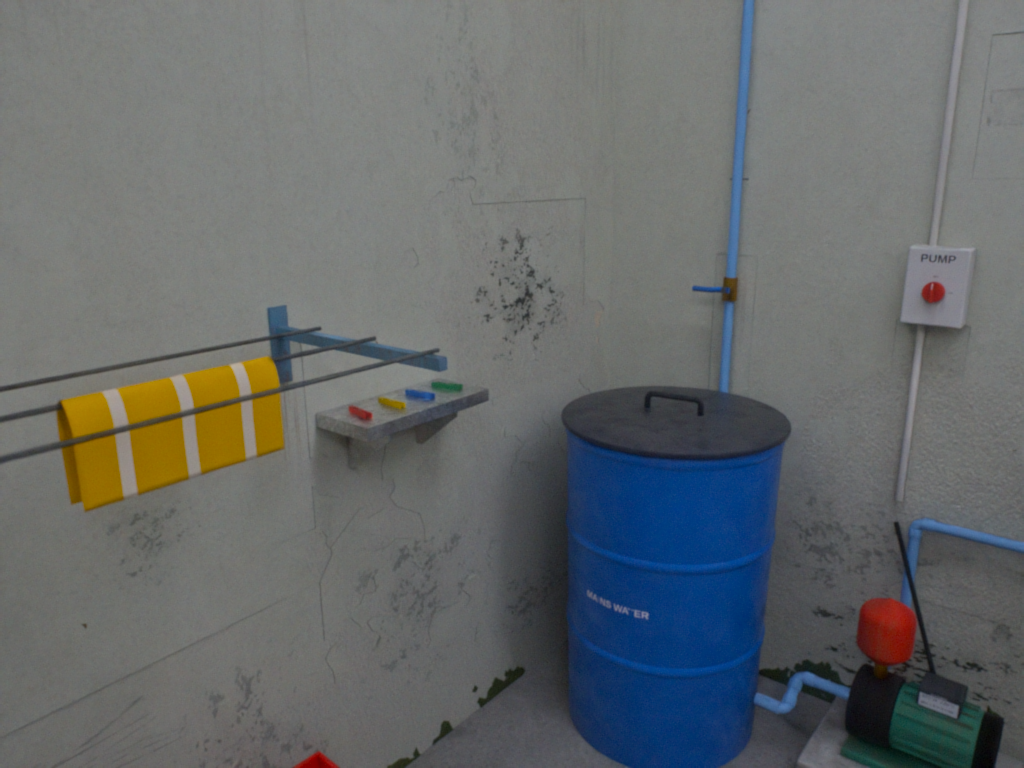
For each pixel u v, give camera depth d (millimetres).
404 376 1779
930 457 1924
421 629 1969
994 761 1770
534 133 2002
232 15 1326
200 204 1336
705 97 2095
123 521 1319
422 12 1650
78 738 1320
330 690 1758
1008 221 1721
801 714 2183
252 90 1377
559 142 2089
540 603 2385
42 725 1269
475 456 2024
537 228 2077
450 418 1750
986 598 1910
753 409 1998
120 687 1364
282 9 1397
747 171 2065
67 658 1282
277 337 1356
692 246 2208
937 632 2002
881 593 2073
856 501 2063
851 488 2064
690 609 1833
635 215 2301
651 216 2269
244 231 1409
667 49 2134
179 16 1257
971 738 1733
